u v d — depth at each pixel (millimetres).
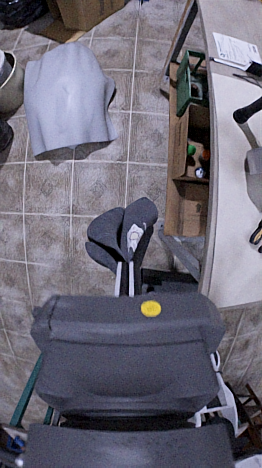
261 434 1452
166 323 93
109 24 991
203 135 989
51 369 67
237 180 398
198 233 977
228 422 367
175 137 972
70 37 983
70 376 65
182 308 101
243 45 350
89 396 54
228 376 1485
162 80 1092
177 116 973
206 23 336
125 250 240
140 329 91
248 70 354
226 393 469
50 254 1203
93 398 53
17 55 976
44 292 1236
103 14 908
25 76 884
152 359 75
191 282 1086
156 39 1036
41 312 103
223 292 432
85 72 880
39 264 1207
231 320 1364
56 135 950
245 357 1458
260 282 438
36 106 885
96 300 108
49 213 1168
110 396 53
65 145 992
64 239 1196
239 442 264
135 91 1096
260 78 368
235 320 1368
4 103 920
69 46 827
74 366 70
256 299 444
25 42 959
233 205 404
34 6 750
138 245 280
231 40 347
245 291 437
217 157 392
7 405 1432
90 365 72
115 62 1054
